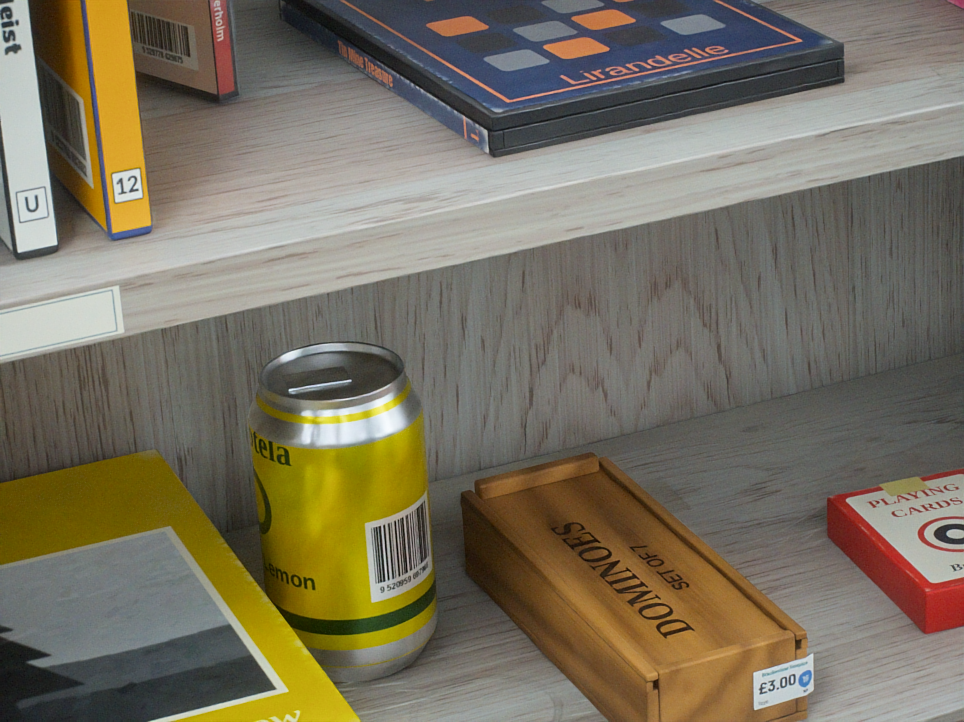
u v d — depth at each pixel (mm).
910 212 1314
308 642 1092
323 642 1089
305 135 968
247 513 1230
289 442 1058
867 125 949
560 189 911
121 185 881
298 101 1002
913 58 1006
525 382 1263
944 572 1116
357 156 946
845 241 1305
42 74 923
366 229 888
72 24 871
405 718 1077
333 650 1090
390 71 1001
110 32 861
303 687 997
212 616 1048
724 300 1290
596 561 1109
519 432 1271
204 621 1045
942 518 1158
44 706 995
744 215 1278
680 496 1233
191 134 977
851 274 1313
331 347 1102
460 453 1262
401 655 1097
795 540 1189
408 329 1230
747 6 1025
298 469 1060
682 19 1015
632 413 1292
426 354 1238
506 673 1103
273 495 1073
